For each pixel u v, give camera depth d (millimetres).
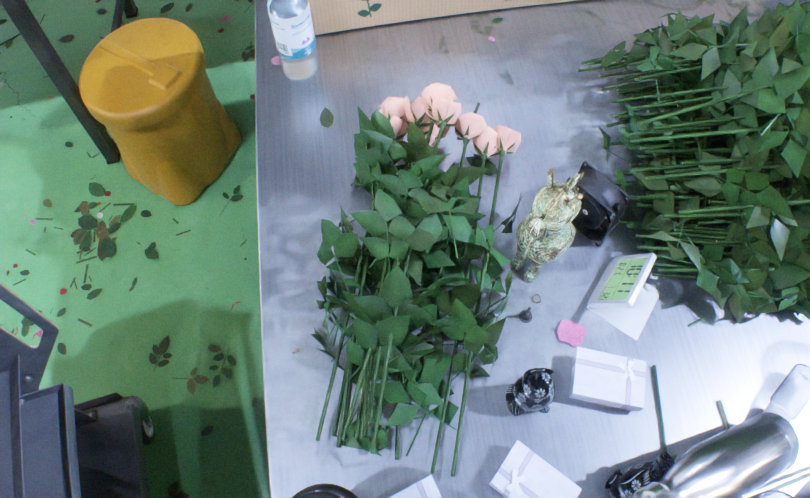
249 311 1608
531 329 742
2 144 1871
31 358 999
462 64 941
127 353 1549
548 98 911
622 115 815
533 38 970
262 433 1461
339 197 827
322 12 928
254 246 1698
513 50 957
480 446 677
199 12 2142
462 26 981
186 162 1646
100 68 1484
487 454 673
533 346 732
